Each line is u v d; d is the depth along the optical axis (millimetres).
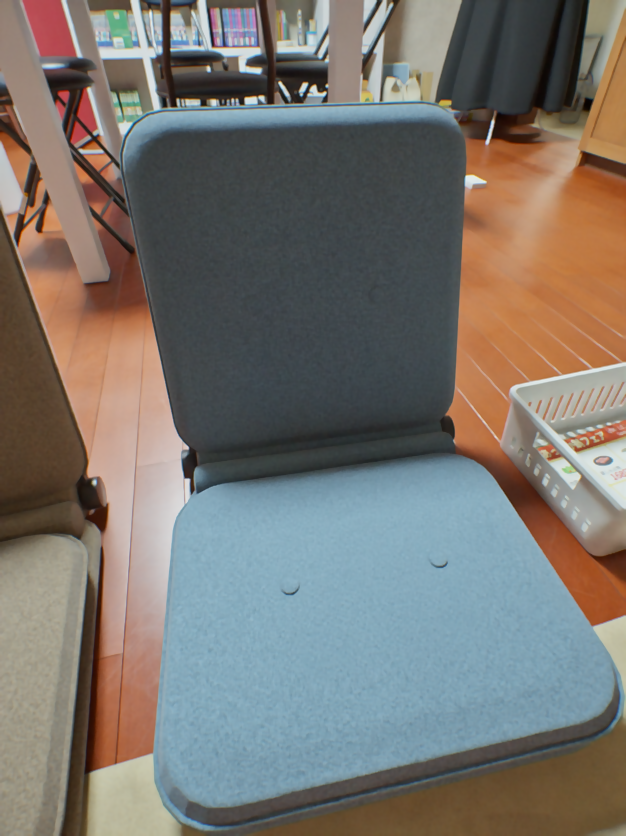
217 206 535
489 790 419
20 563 506
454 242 605
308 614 454
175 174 516
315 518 548
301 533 531
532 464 688
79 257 1195
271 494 579
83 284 1245
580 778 426
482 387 893
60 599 478
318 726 380
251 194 536
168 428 806
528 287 1223
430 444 676
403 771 365
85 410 844
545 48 2277
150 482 712
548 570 497
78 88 1149
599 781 424
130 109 2940
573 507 620
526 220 1625
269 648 429
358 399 660
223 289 570
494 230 1550
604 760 436
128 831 397
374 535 528
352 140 535
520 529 539
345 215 563
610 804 413
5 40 897
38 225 1525
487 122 3136
